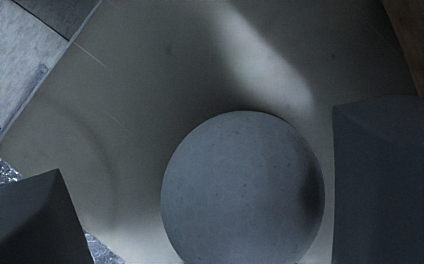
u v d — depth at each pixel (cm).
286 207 6.5
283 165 6.7
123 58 11.1
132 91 11.2
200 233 7.4
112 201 11.8
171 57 10.7
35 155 12.4
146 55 10.9
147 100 11.1
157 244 11.6
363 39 8.5
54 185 5.3
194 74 10.5
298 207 6.4
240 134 7.4
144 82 11.0
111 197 11.8
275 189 6.5
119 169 11.6
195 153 7.9
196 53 10.4
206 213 7.2
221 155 7.3
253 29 9.7
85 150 11.9
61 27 99.3
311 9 9.0
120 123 11.4
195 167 7.7
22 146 12.5
